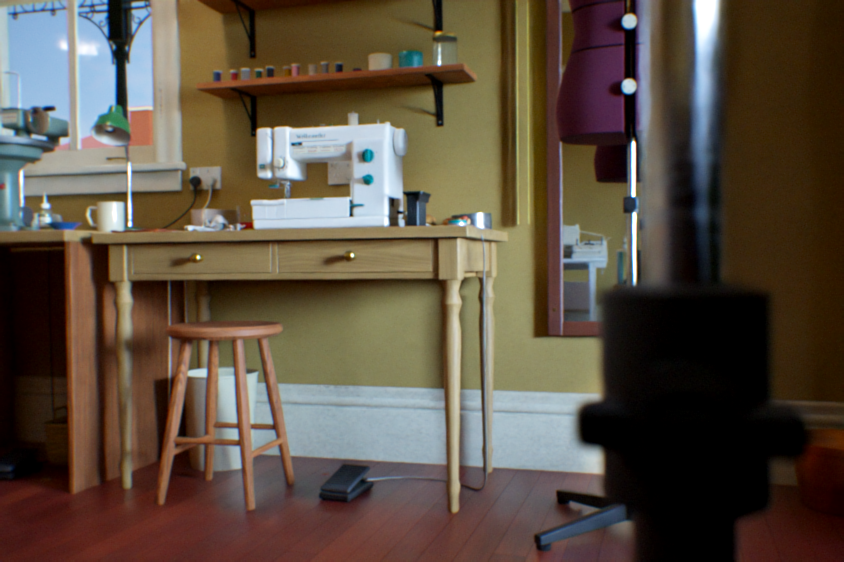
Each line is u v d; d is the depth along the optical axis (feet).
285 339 9.464
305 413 9.359
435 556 6.132
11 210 8.668
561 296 8.511
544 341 8.673
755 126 8.064
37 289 10.348
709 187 0.645
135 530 6.815
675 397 0.577
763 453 0.522
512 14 8.665
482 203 8.808
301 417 9.374
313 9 9.259
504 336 8.785
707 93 0.643
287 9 9.343
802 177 7.965
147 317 9.038
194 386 8.711
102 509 7.417
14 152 8.482
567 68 6.591
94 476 8.212
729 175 8.140
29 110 8.572
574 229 8.505
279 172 7.852
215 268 7.724
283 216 7.764
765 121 8.039
